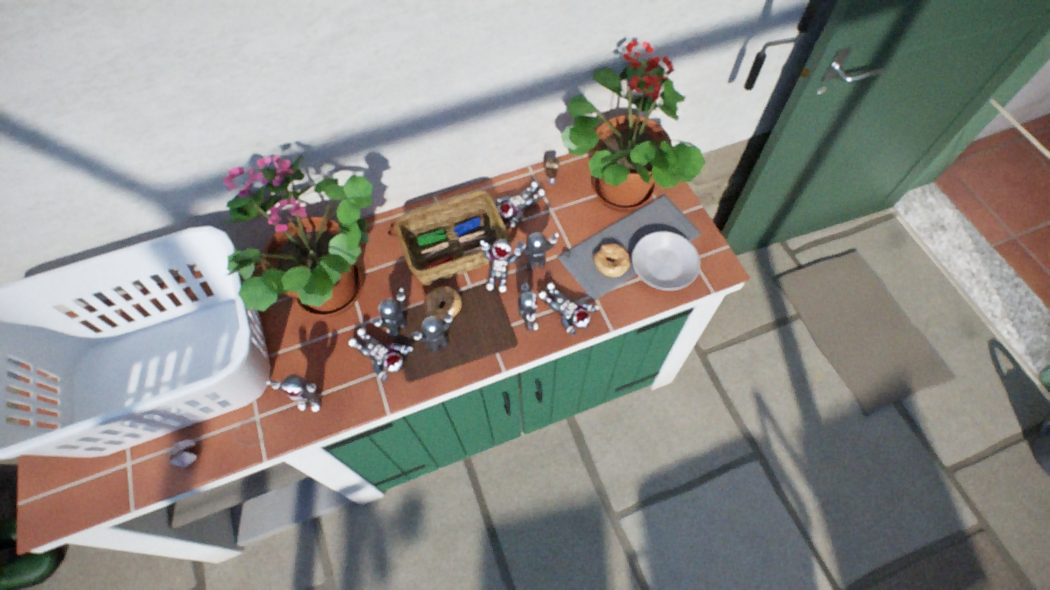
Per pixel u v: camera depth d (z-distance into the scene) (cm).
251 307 119.5
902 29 157.2
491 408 168.9
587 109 136.3
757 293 242.7
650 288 149.3
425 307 144.4
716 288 149.1
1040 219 258.3
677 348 188.0
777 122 181.2
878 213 260.7
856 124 191.2
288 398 136.7
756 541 198.5
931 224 257.6
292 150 132.5
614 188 151.9
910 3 149.3
